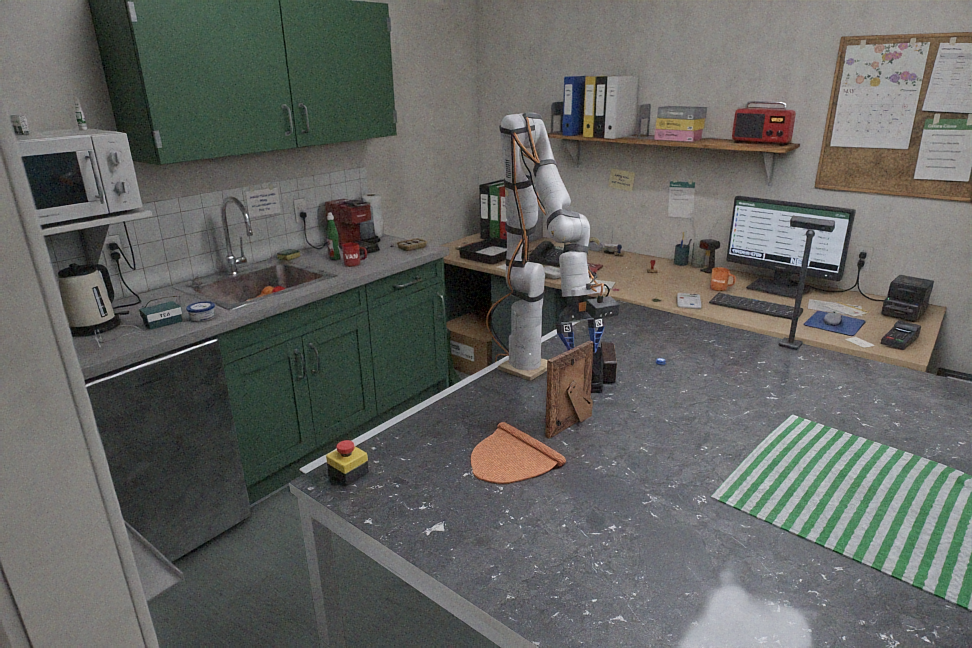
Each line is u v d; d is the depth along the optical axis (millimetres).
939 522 1297
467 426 1676
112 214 2203
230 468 2495
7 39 2127
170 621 2182
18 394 619
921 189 2724
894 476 1442
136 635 777
